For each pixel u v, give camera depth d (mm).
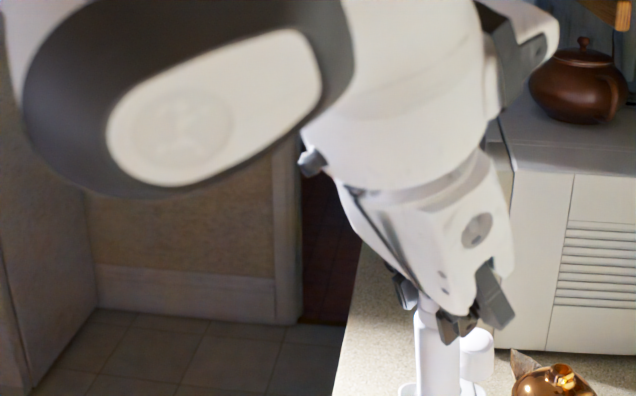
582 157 928
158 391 2325
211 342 2587
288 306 2655
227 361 2482
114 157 219
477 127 303
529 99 1186
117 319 2720
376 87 263
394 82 262
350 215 422
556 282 940
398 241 370
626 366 964
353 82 258
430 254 351
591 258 917
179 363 2469
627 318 944
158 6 198
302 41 215
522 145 970
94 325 2680
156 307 2750
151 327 2673
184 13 198
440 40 259
